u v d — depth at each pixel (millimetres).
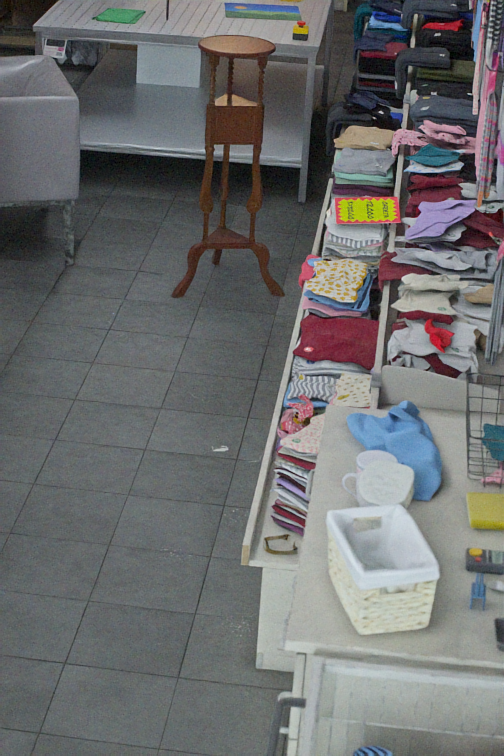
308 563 3180
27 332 5997
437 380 4197
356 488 3363
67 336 5985
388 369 4200
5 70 6744
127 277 6530
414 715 2918
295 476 4148
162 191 7495
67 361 5794
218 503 4954
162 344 5970
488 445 3573
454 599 3091
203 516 4879
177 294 6365
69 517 4825
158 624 4352
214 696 4078
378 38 8058
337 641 2944
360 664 2885
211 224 7136
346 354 4802
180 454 5220
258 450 5276
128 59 8756
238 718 4002
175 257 6756
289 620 2997
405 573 2908
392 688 2962
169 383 5681
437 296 4576
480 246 5089
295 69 8758
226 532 4803
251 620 4399
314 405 4654
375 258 5225
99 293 6366
